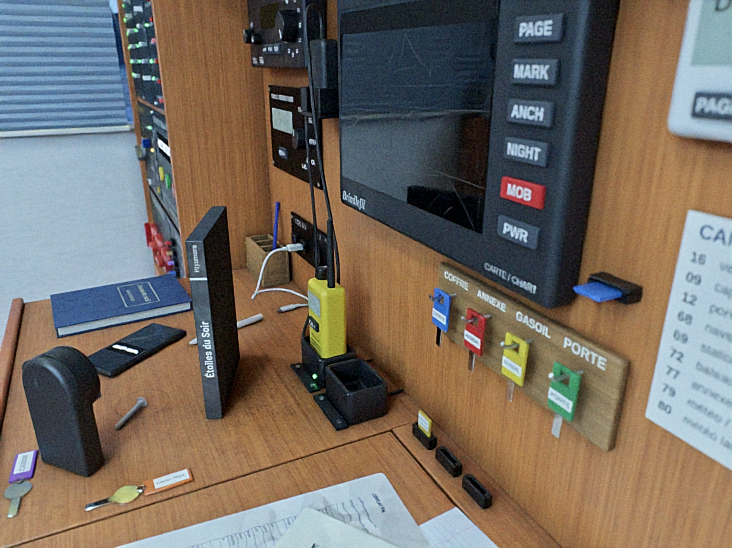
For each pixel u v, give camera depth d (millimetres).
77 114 1622
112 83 1638
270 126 1093
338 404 696
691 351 360
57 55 1556
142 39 1291
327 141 849
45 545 512
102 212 1755
